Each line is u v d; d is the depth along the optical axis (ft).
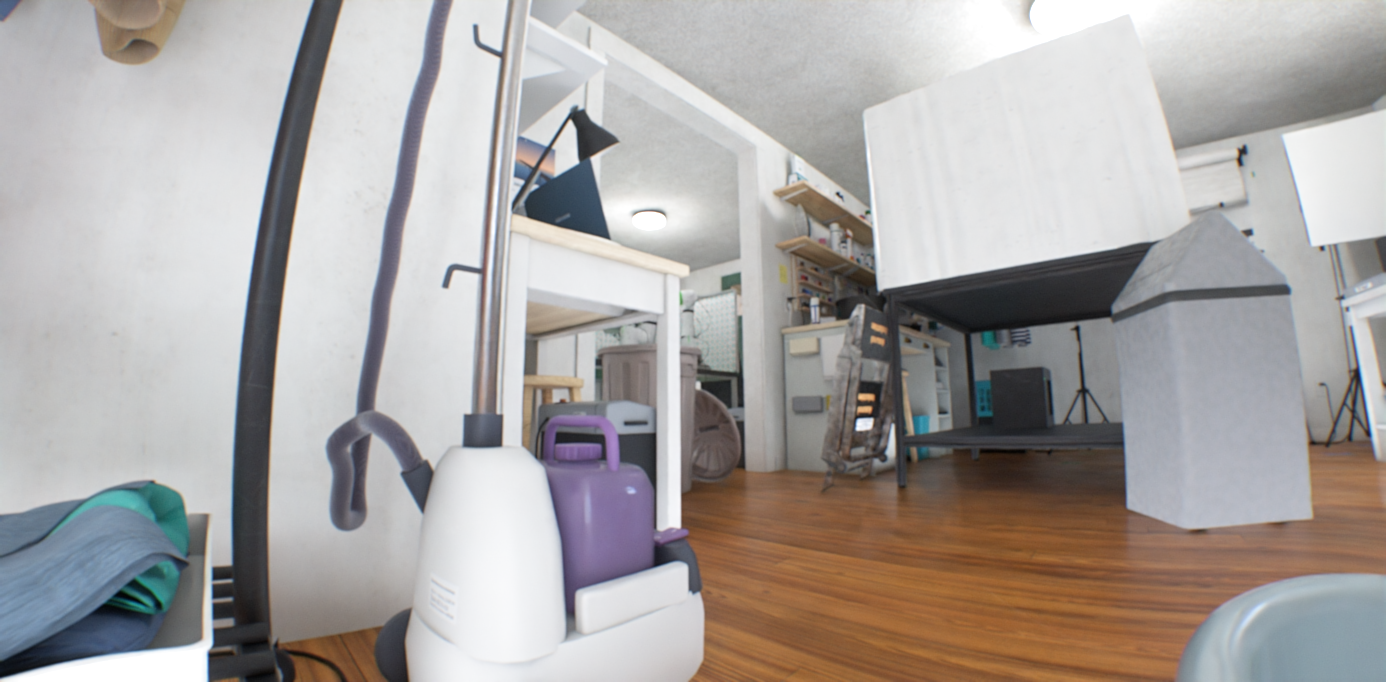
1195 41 6.437
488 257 1.723
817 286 10.906
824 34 7.503
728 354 14.999
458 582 1.368
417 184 2.709
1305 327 7.816
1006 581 2.863
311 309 2.264
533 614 1.343
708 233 16.625
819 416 9.203
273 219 1.237
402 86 2.676
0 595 0.482
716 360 15.292
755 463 9.326
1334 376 7.372
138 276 1.728
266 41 2.143
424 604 1.496
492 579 1.334
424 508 1.678
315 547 2.148
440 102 2.842
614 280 3.952
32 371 1.404
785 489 7.093
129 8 1.350
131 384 1.680
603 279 3.872
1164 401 3.668
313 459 2.199
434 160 2.792
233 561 1.096
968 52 7.667
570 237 3.555
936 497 5.991
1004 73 6.244
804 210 11.331
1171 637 1.785
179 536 1.137
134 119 1.712
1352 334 6.645
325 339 2.299
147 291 1.753
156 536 0.809
